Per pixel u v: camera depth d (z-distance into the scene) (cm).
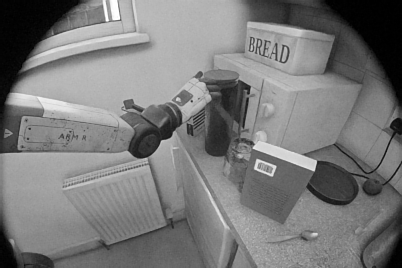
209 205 65.0
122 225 113.2
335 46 60.9
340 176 57.2
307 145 63.3
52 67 56.3
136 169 89.5
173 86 79.3
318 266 38.8
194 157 67.2
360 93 58.6
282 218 45.7
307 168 33.8
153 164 103.6
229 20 68.9
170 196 127.9
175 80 77.9
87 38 62.6
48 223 100.8
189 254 130.0
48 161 77.9
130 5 60.8
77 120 22.5
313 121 55.5
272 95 50.2
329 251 41.2
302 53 49.0
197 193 78.9
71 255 126.9
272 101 51.0
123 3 59.4
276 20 74.9
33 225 97.0
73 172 86.9
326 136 64.6
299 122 53.2
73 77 61.7
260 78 52.7
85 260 124.8
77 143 24.2
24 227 94.9
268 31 56.0
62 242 116.3
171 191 124.9
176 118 38.5
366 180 53.6
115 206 100.0
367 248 37.9
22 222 92.1
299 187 37.3
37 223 97.3
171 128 38.3
